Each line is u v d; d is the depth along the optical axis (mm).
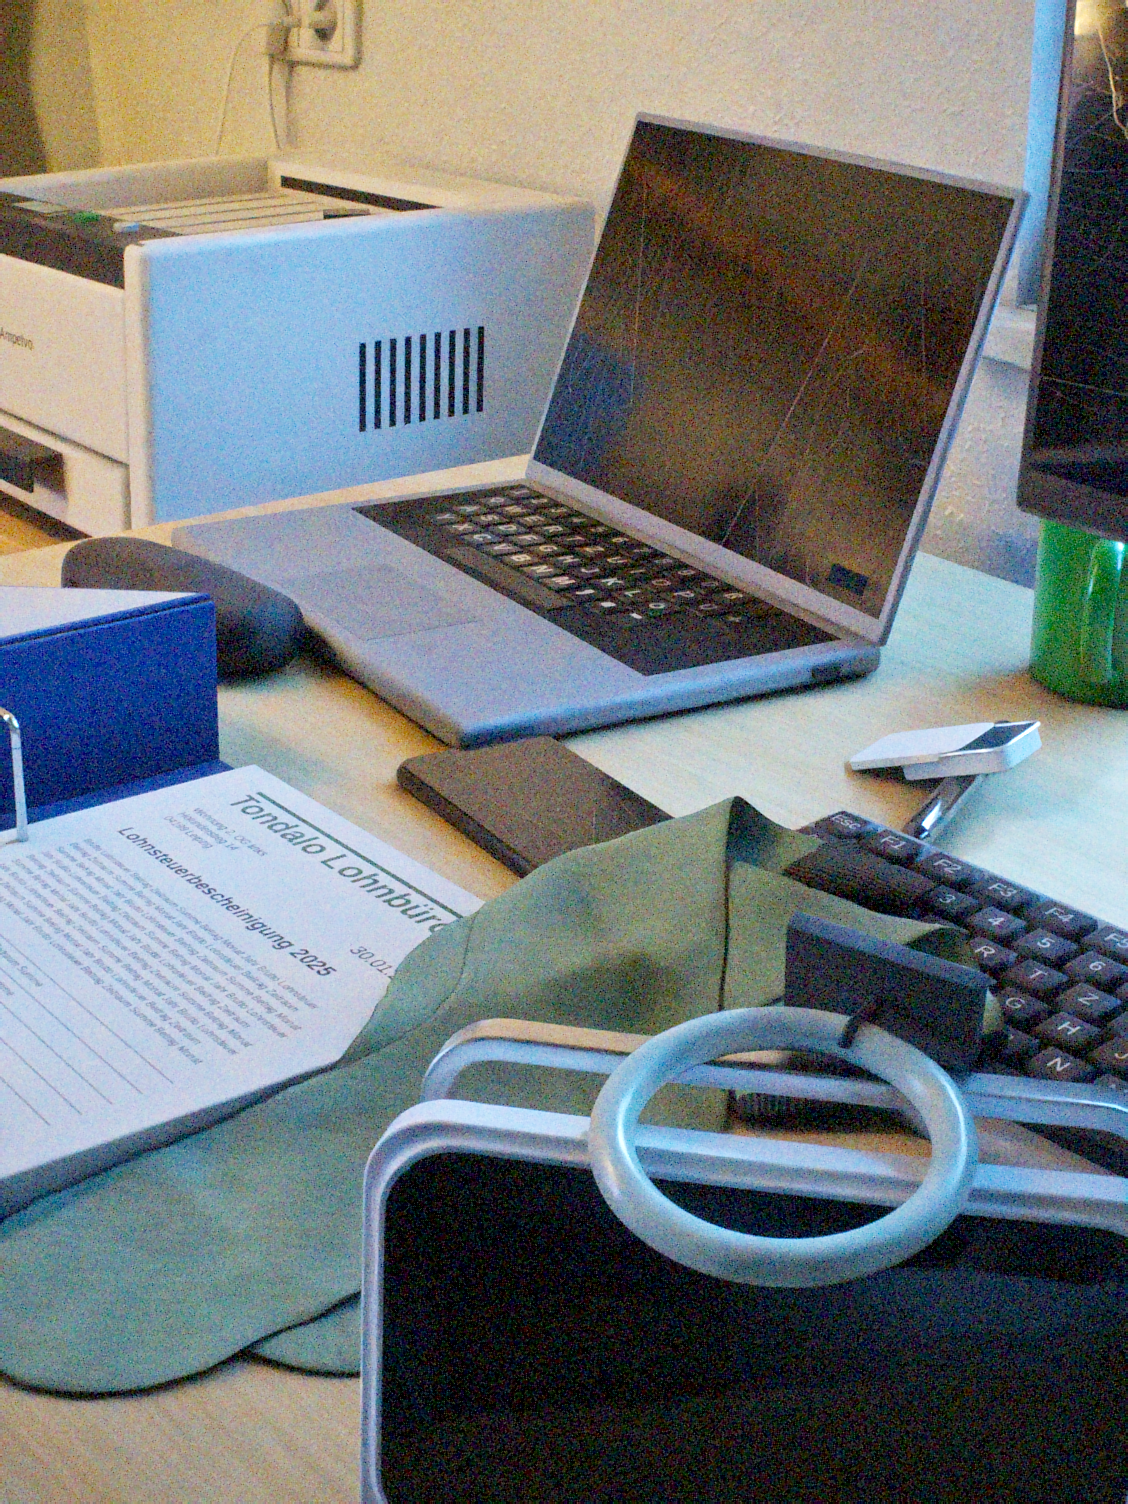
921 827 842
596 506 1214
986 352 1317
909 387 1023
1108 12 812
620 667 983
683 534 1148
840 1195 410
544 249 1477
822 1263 382
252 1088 636
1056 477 880
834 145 1425
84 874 764
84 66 2195
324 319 1381
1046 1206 405
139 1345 545
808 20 1414
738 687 983
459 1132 424
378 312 1406
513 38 1653
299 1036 666
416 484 1312
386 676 967
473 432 1489
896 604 1017
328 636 1013
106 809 816
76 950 711
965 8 1310
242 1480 503
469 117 1717
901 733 936
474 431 1489
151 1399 529
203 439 1351
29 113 2315
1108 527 865
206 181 1669
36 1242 580
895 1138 657
